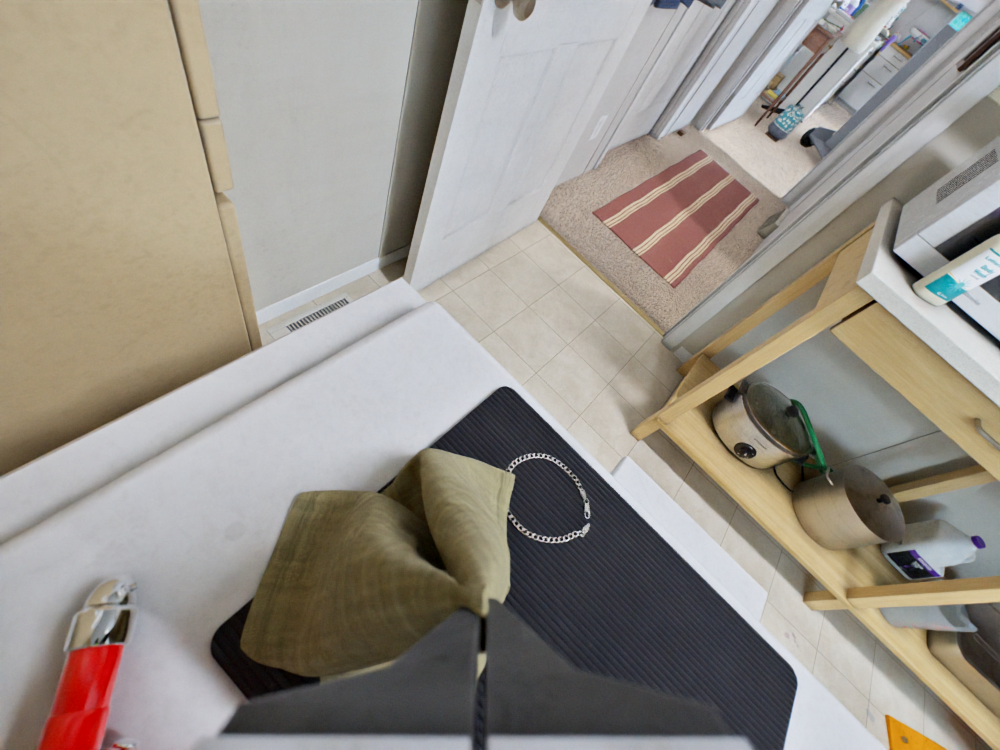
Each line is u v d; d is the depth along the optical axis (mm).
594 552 298
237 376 296
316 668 190
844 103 5857
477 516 172
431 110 1165
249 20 701
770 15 2845
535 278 1848
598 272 2030
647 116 2735
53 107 190
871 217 1276
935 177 1152
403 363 319
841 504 1372
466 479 236
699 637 296
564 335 1745
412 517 236
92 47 186
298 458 260
